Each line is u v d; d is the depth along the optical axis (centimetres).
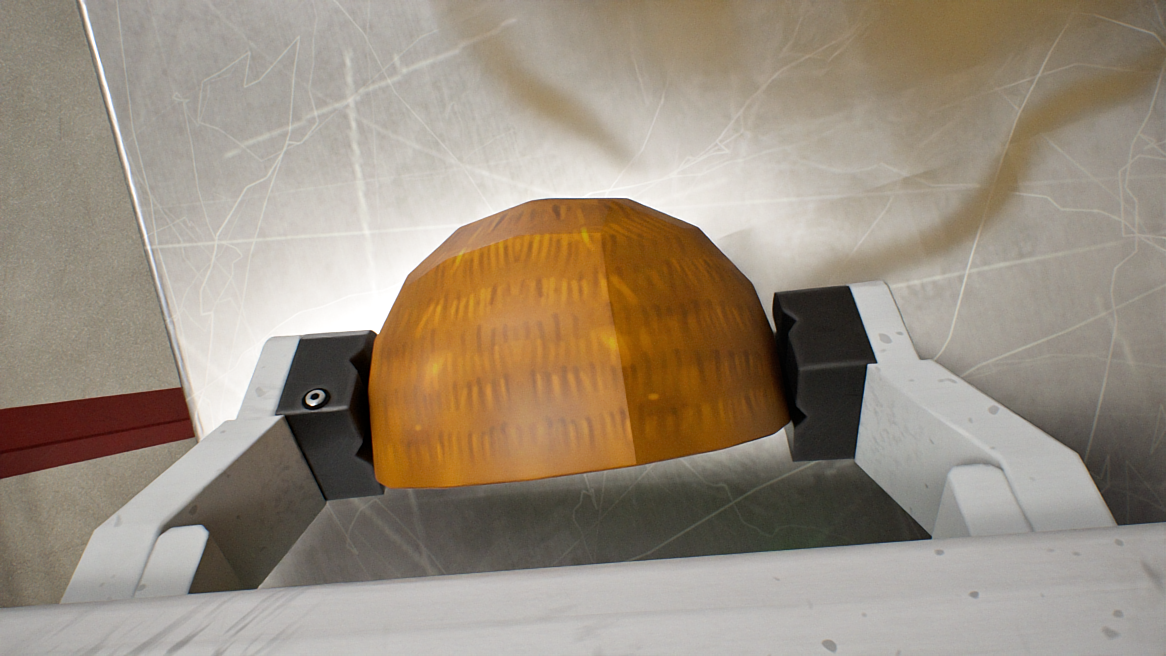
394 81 15.8
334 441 11.6
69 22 119.3
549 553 15.2
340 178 16.0
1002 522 8.8
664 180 14.9
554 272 10.2
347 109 16.0
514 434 9.7
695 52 14.9
